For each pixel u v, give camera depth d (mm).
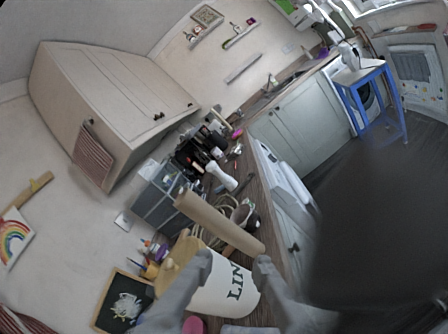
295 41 1427
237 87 1760
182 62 1608
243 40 1473
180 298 84
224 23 1365
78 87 420
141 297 409
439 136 464
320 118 1330
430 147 543
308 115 1326
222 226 282
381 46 701
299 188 751
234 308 209
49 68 320
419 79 449
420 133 670
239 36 1366
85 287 306
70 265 312
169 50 1523
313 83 1175
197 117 1945
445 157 383
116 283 407
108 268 439
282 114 1332
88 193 560
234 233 293
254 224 373
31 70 280
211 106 1877
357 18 662
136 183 634
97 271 391
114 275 429
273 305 96
